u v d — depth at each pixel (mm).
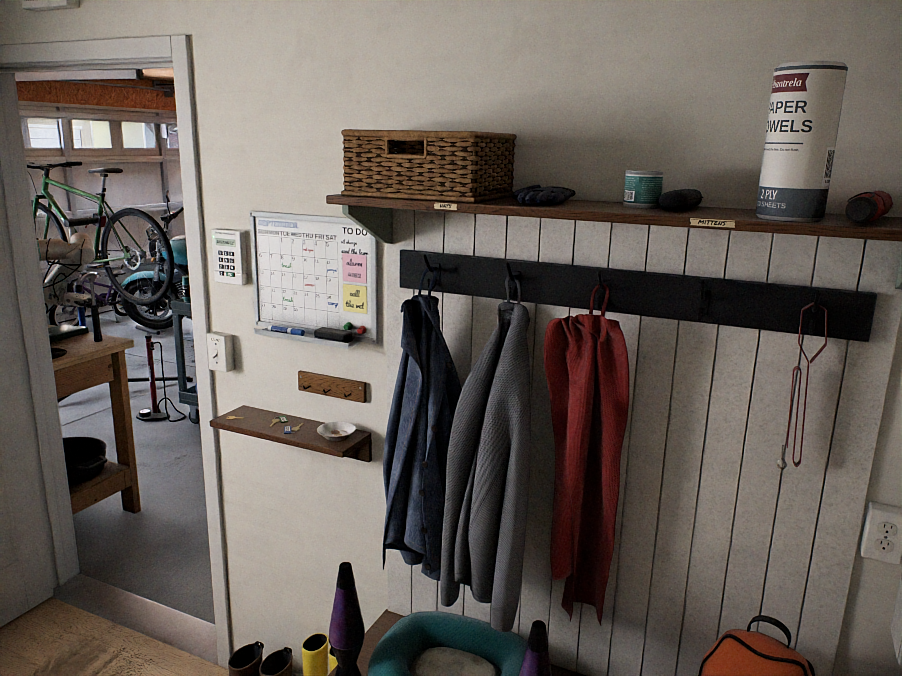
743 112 1451
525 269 1695
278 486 2242
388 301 1900
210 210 2103
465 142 1447
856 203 1184
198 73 2008
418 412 1780
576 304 1662
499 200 1560
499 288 1735
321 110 1867
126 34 2086
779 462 1525
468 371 1845
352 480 2108
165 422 4706
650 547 1742
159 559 3180
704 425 1618
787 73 1199
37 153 6706
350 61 1799
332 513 2171
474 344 1820
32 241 2673
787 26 1385
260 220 2022
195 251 2143
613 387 1595
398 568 2095
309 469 2170
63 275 3592
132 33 2076
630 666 1841
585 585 1837
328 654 2318
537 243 1687
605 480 1650
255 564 2367
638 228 1580
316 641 2200
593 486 1733
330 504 2167
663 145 1530
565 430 1683
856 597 1574
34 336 2729
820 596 1595
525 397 1669
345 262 1931
